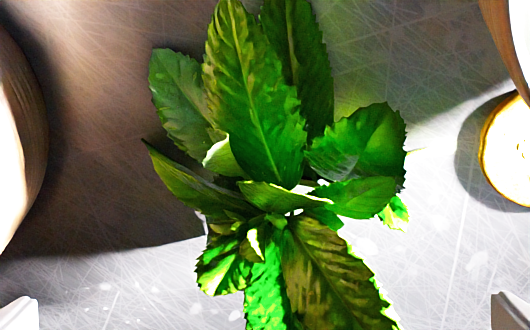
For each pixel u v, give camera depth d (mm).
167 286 355
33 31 317
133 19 311
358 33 305
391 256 340
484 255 336
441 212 330
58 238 351
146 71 319
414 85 311
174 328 363
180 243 346
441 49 305
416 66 308
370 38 306
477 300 344
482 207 328
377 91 313
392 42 306
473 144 318
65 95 325
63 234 350
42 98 320
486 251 335
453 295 344
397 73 310
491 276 339
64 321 367
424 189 327
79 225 347
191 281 353
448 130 317
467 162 321
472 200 327
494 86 308
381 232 336
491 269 338
